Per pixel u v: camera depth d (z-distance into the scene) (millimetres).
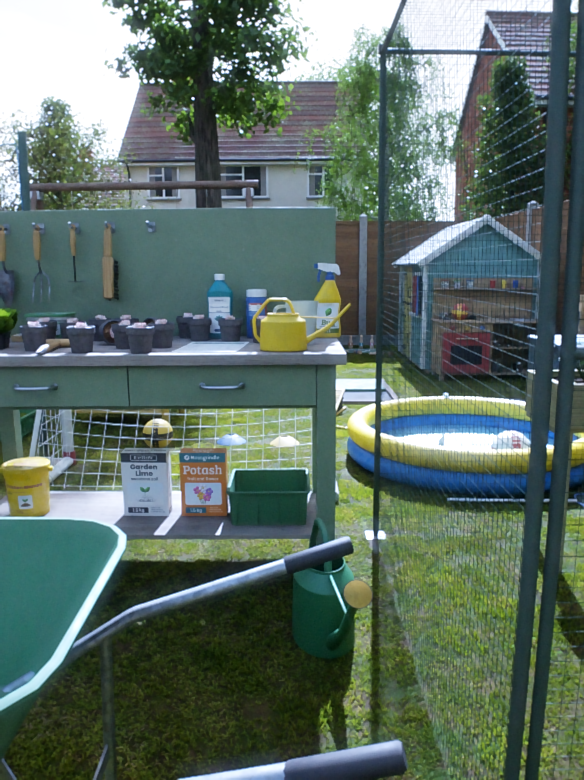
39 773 1424
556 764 1442
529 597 924
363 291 9454
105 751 1231
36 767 1424
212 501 2409
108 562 1066
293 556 1242
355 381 6337
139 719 1610
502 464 3137
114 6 11609
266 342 2096
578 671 1782
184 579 2350
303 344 2102
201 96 11534
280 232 2534
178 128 13107
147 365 2045
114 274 2525
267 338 2091
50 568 1228
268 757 1481
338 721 1590
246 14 10976
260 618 2091
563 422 874
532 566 915
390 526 2313
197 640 1953
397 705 1661
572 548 2593
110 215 2520
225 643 1936
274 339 2081
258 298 2467
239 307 2587
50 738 1527
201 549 2618
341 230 9334
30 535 1243
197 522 2358
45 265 2555
